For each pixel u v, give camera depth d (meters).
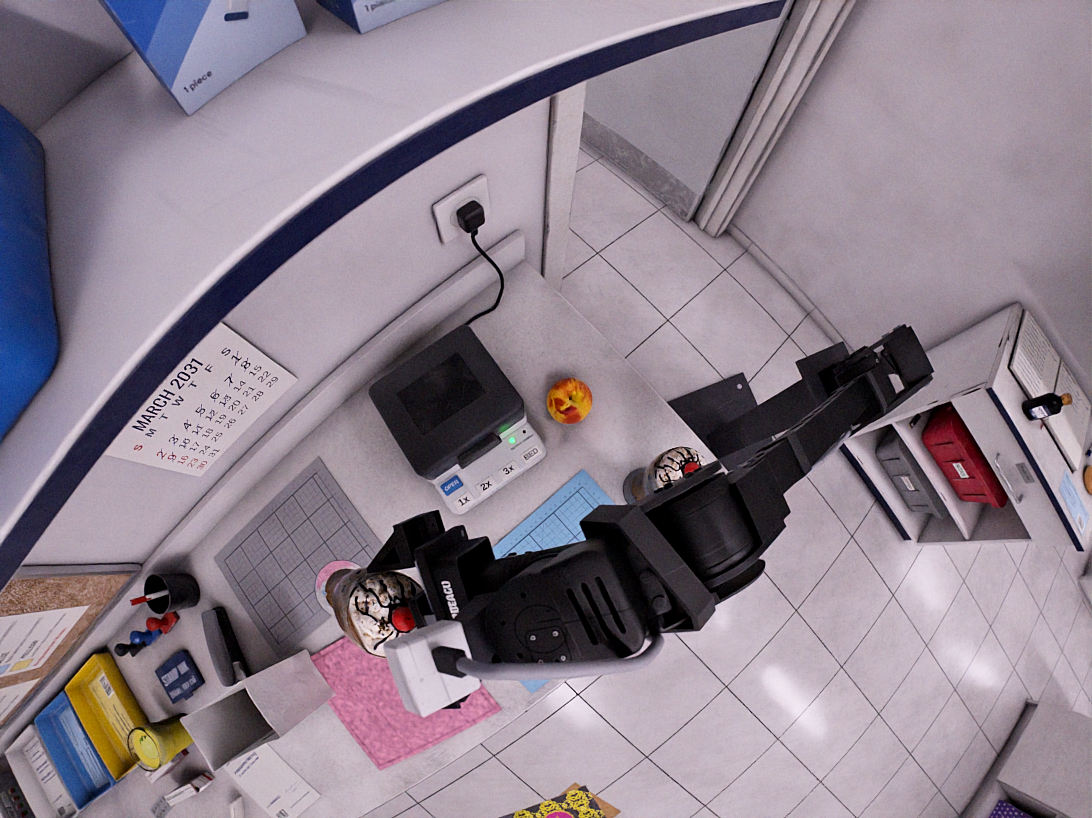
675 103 1.396
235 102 0.129
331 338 0.604
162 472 0.491
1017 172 0.655
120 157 0.125
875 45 0.752
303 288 0.483
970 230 0.881
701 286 1.808
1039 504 0.773
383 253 0.545
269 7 0.116
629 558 0.238
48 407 0.097
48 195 0.123
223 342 0.432
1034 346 0.792
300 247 0.126
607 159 1.978
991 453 0.878
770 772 1.304
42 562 0.364
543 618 0.204
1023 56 0.482
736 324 1.768
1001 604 1.436
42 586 0.372
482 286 0.777
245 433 0.601
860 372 0.452
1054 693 1.275
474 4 0.143
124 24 0.081
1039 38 0.435
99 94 0.143
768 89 1.074
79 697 0.542
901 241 1.141
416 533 0.315
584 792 1.306
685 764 1.333
